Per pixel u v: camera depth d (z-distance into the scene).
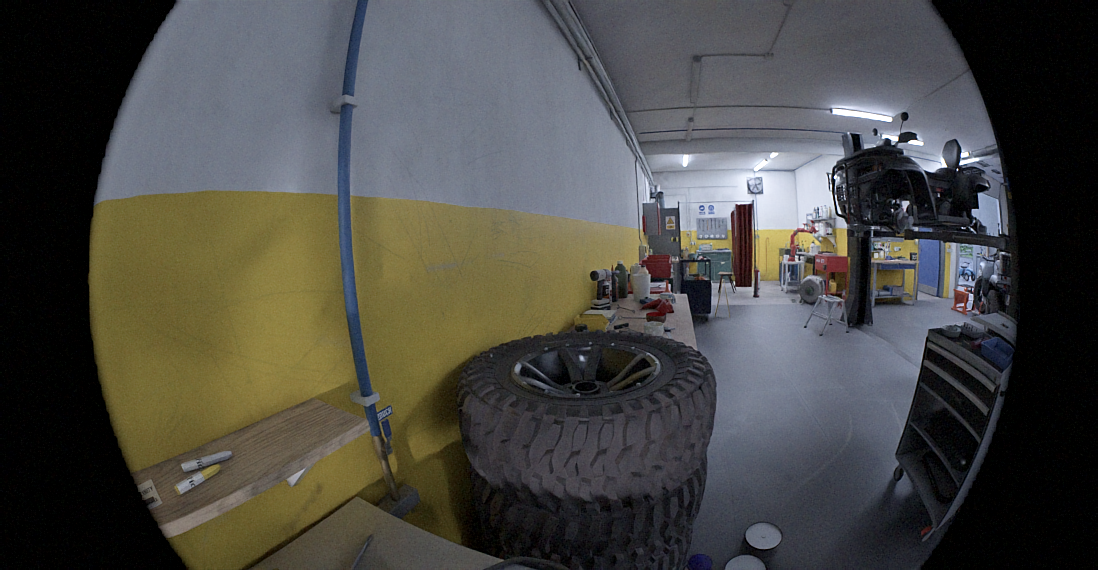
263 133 0.386
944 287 4.151
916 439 1.007
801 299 5.684
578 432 0.560
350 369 0.575
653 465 0.585
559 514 0.612
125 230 0.165
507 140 1.205
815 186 6.775
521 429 0.603
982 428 0.340
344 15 0.483
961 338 0.777
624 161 4.213
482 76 1.020
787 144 5.352
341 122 0.504
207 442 0.275
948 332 0.841
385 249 0.676
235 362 0.352
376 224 0.650
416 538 0.434
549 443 0.563
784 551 0.969
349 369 0.573
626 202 4.223
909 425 1.036
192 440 0.249
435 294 0.837
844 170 2.425
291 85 0.417
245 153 0.361
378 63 0.604
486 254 1.077
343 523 0.433
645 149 6.331
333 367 0.537
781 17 1.907
